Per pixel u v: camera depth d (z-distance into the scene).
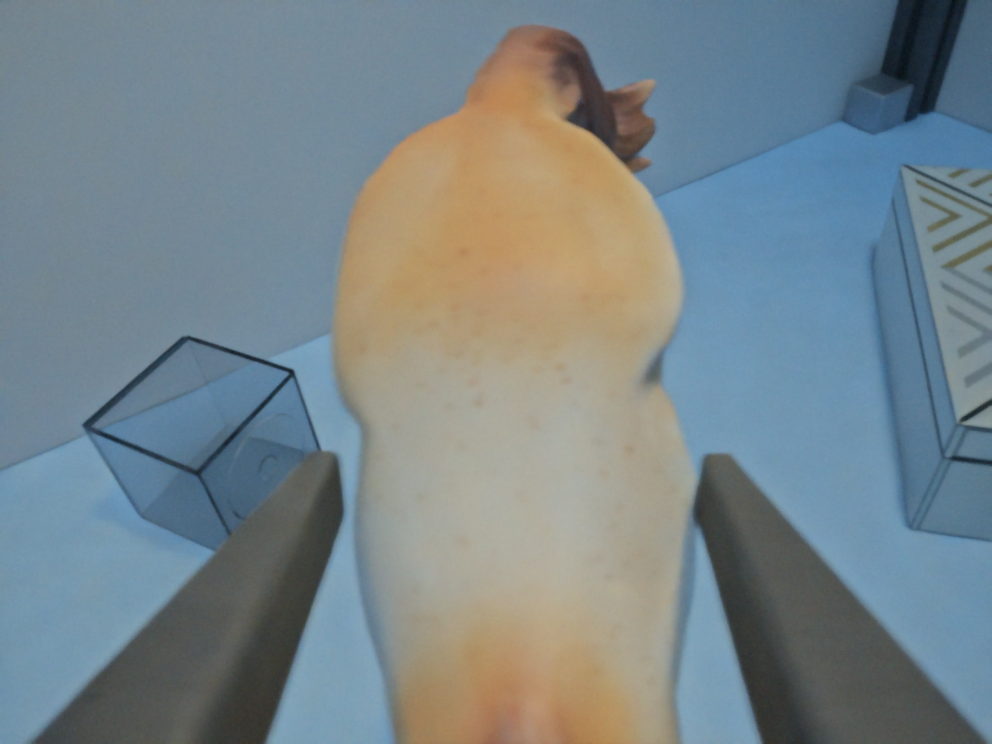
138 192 0.431
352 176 0.494
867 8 0.657
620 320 0.096
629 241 0.101
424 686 0.093
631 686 0.092
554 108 0.124
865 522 0.405
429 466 0.096
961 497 0.375
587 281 0.096
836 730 0.061
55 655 0.386
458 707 0.088
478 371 0.095
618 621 0.095
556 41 0.136
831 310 0.530
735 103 0.638
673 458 0.104
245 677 0.071
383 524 0.100
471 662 0.090
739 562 0.084
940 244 0.438
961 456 0.358
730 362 0.500
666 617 0.101
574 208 0.102
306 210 0.491
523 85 0.120
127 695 0.066
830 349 0.502
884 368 0.486
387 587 0.100
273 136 0.453
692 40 0.577
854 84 0.697
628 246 0.100
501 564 0.092
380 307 0.100
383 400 0.099
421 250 0.101
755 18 0.597
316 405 0.501
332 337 0.108
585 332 0.095
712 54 0.595
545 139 0.112
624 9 0.531
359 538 0.105
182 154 0.432
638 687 0.093
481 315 0.095
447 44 0.478
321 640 0.381
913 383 0.422
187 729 0.063
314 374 0.523
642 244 0.102
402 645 0.097
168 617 0.075
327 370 0.525
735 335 0.519
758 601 0.077
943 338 0.385
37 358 0.454
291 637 0.085
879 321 0.518
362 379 0.101
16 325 0.437
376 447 0.101
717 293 0.552
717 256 0.584
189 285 0.478
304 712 0.355
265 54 0.425
